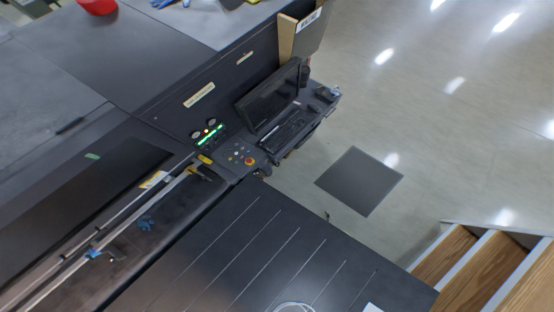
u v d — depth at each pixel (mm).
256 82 986
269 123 1252
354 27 2837
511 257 1293
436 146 2184
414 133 2240
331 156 2143
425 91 2444
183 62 654
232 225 1047
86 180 1133
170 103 675
